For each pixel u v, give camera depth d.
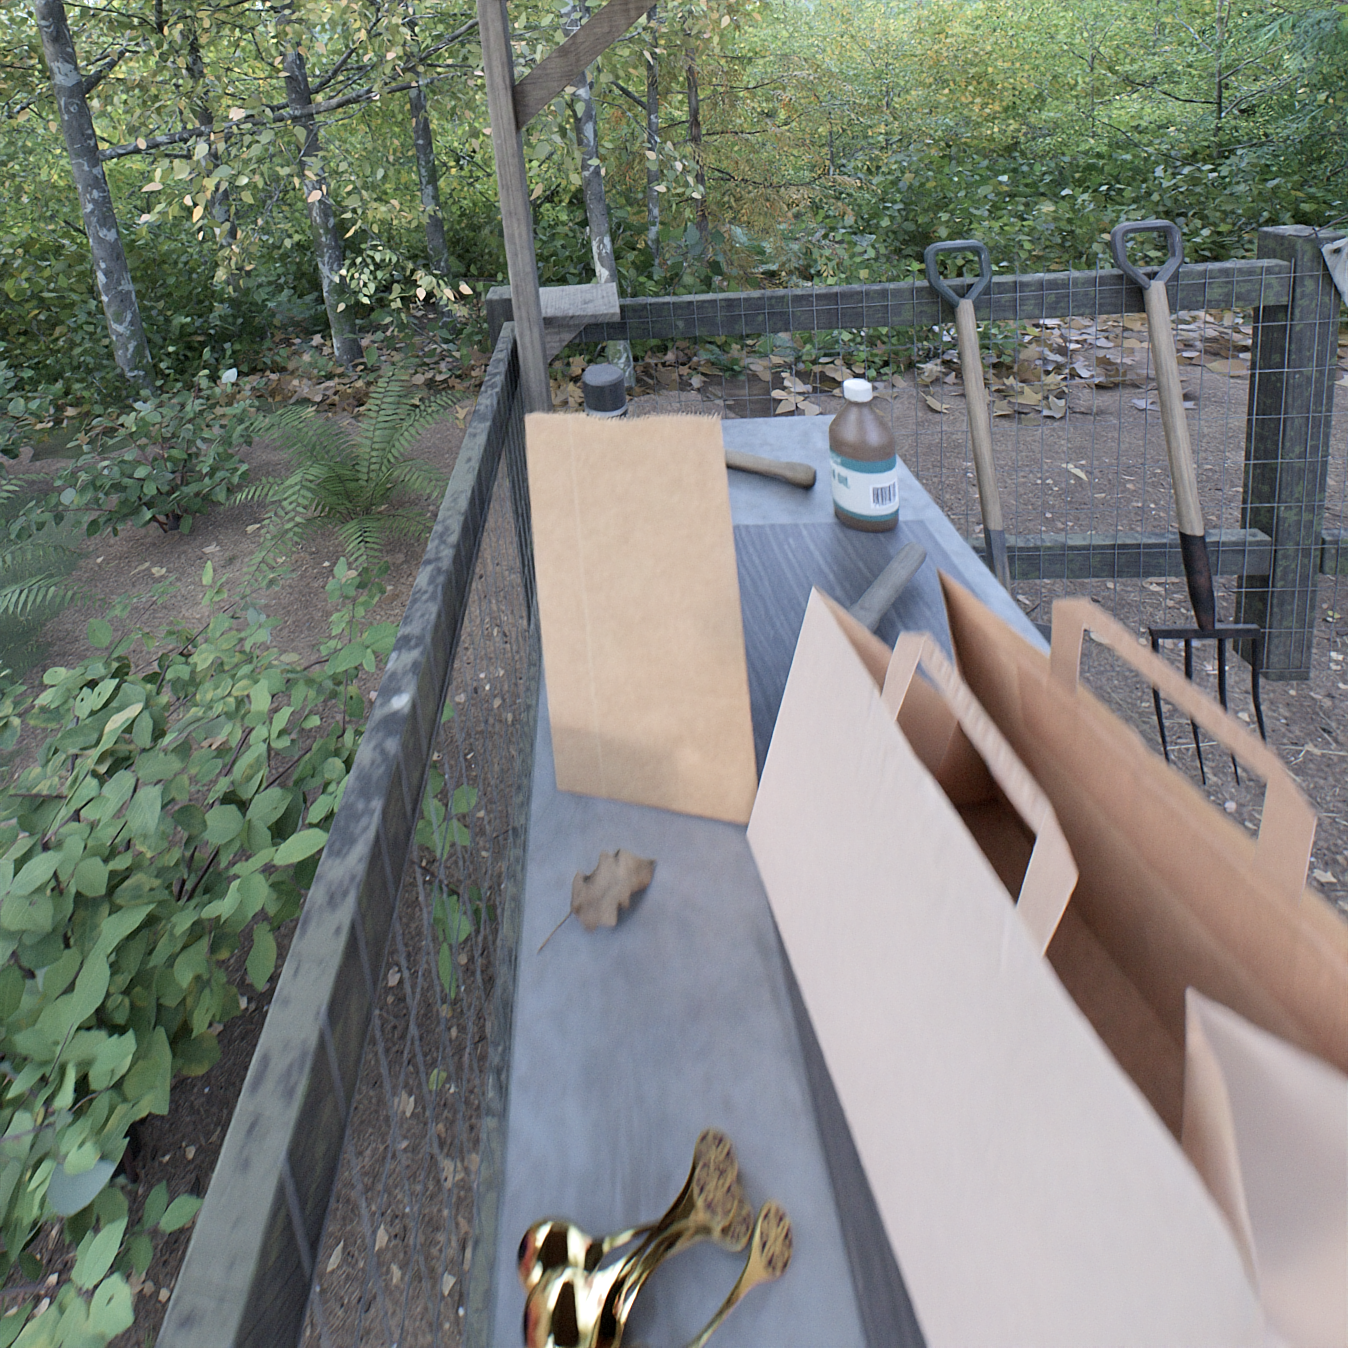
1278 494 1.390
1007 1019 0.308
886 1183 0.366
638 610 0.586
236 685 0.914
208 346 4.441
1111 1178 0.259
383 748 0.521
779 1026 0.447
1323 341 1.325
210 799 1.024
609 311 1.304
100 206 3.464
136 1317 0.831
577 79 2.984
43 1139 0.587
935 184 5.666
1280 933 0.315
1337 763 1.280
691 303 1.470
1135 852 0.393
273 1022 0.367
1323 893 1.098
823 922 0.448
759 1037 0.444
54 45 3.334
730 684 0.565
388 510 2.423
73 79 3.386
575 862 0.556
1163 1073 0.404
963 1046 0.331
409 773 0.534
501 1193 0.393
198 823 0.894
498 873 1.273
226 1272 0.286
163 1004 0.900
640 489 0.588
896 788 0.397
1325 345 1.326
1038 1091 0.289
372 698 1.673
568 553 0.606
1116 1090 0.261
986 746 0.342
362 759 0.514
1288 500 1.383
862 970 0.406
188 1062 0.917
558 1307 0.338
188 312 4.704
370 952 0.431
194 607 2.056
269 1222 0.300
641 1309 0.349
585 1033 0.455
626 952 0.495
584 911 0.519
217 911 0.813
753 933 0.497
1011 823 0.543
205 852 1.365
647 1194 0.385
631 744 0.592
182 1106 1.012
